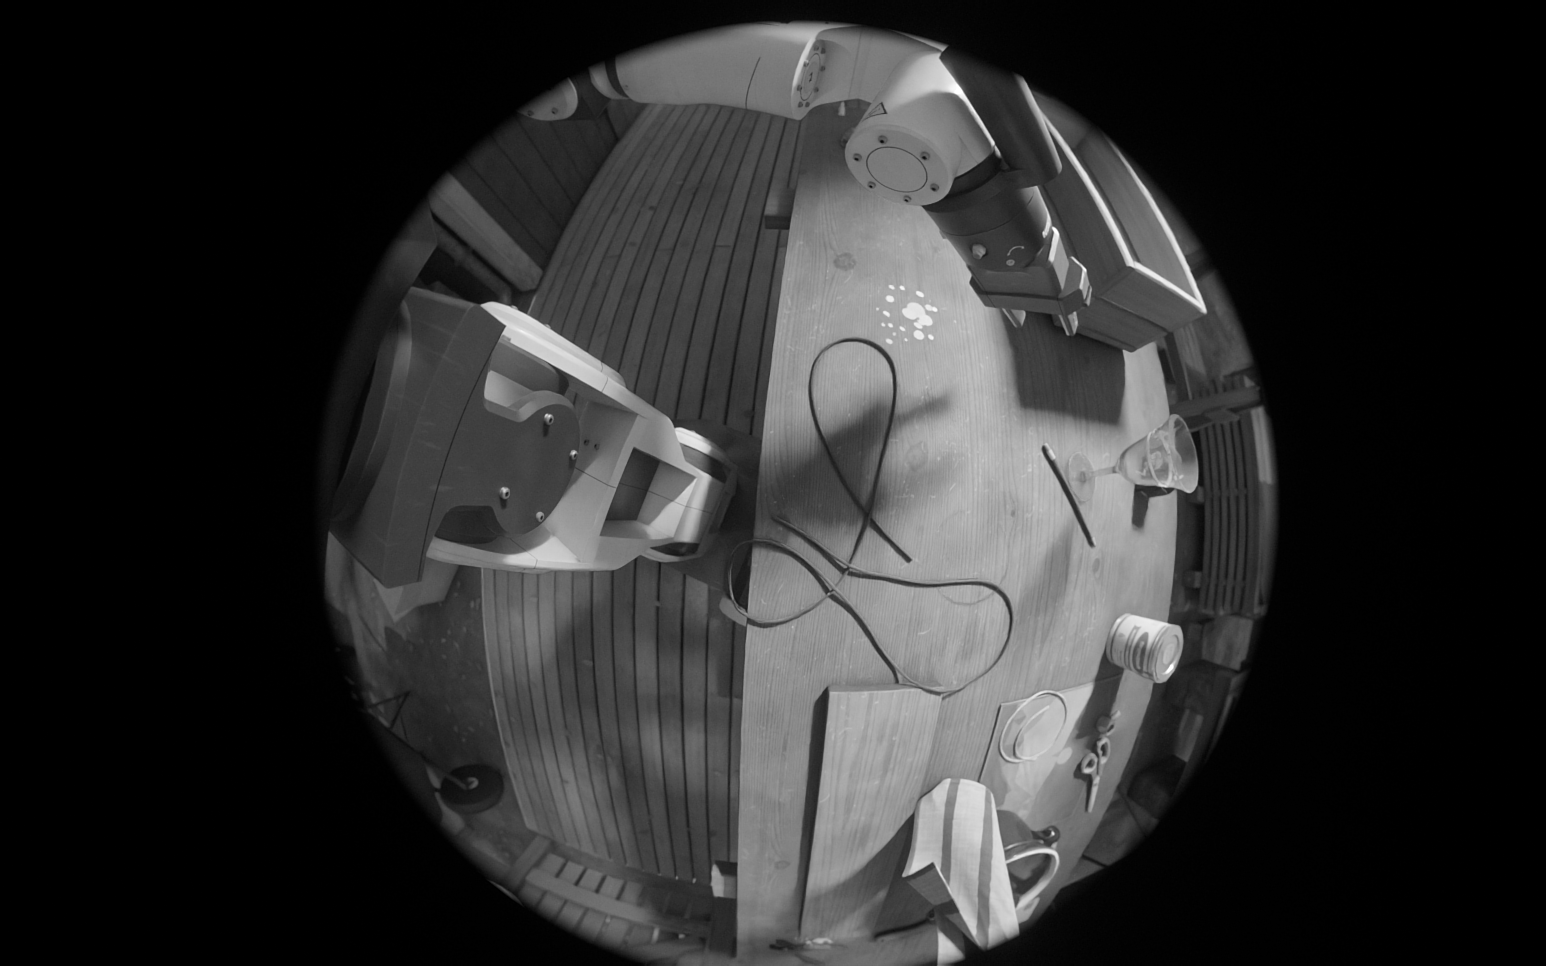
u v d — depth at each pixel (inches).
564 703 43.15
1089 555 14.90
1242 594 31.46
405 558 3.44
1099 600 14.76
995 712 14.38
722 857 41.68
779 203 17.28
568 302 46.93
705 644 44.31
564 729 42.72
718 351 46.48
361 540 2.85
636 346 46.47
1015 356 15.45
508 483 6.12
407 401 3.04
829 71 4.47
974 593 14.73
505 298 43.08
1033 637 14.63
